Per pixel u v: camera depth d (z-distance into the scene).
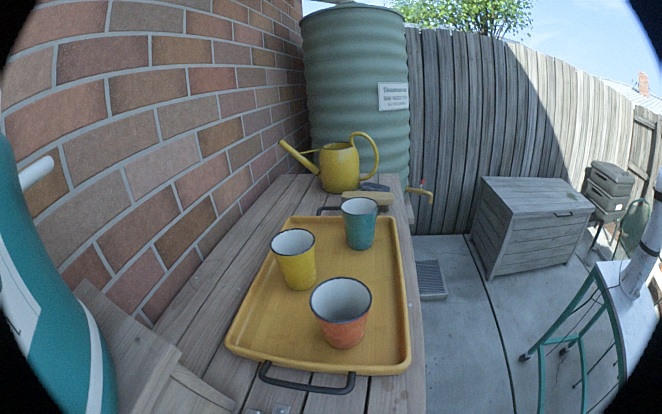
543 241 1.050
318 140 1.092
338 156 0.737
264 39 0.814
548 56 0.988
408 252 0.496
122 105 0.279
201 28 0.448
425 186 1.675
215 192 0.603
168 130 0.415
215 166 0.601
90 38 0.152
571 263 1.080
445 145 1.514
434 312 1.135
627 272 0.205
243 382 0.239
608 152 1.067
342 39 0.808
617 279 0.248
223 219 0.639
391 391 0.222
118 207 0.289
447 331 0.995
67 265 0.157
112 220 0.273
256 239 0.586
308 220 0.616
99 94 0.218
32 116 0.081
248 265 0.494
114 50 0.220
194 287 0.421
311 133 1.141
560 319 0.486
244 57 0.692
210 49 0.510
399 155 1.068
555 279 1.030
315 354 0.288
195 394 0.142
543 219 0.992
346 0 0.890
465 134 1.451
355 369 0.242
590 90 0.932
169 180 0.429
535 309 0.903
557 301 0.866
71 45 0.116
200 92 0.507
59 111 0.139
